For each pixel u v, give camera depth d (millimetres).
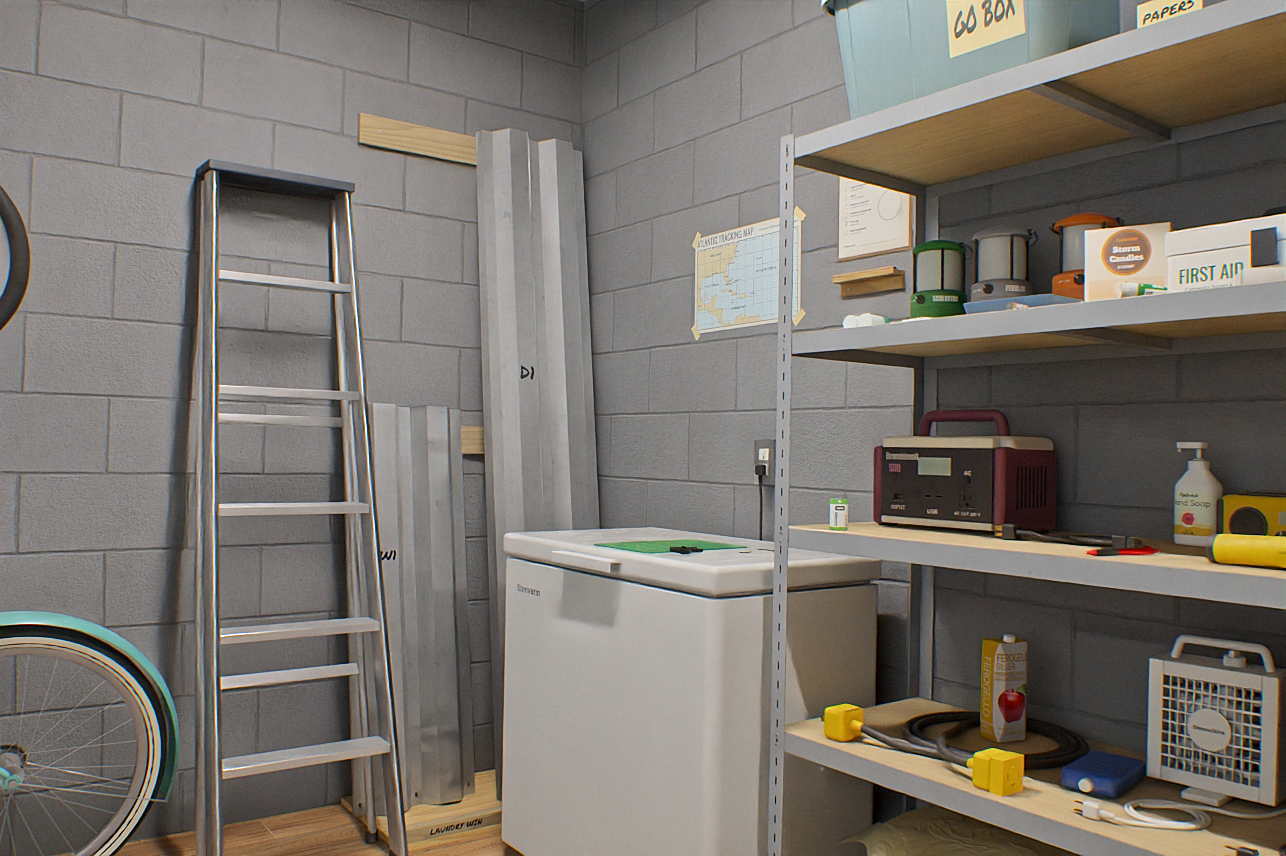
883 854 1812
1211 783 1584
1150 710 1663
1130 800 1577
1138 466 1870
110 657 2258
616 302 3281
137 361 2649
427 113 3146
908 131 1888
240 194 2808
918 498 1978
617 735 2206
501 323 3131
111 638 2252
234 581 2794
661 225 3096
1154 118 1770
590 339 3333
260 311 2841
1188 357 1800
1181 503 1704
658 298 3098
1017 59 1675
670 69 3082
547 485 3163
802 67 2620
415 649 2984
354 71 3006
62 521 2540
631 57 3253
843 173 2115
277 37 2869
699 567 1995
